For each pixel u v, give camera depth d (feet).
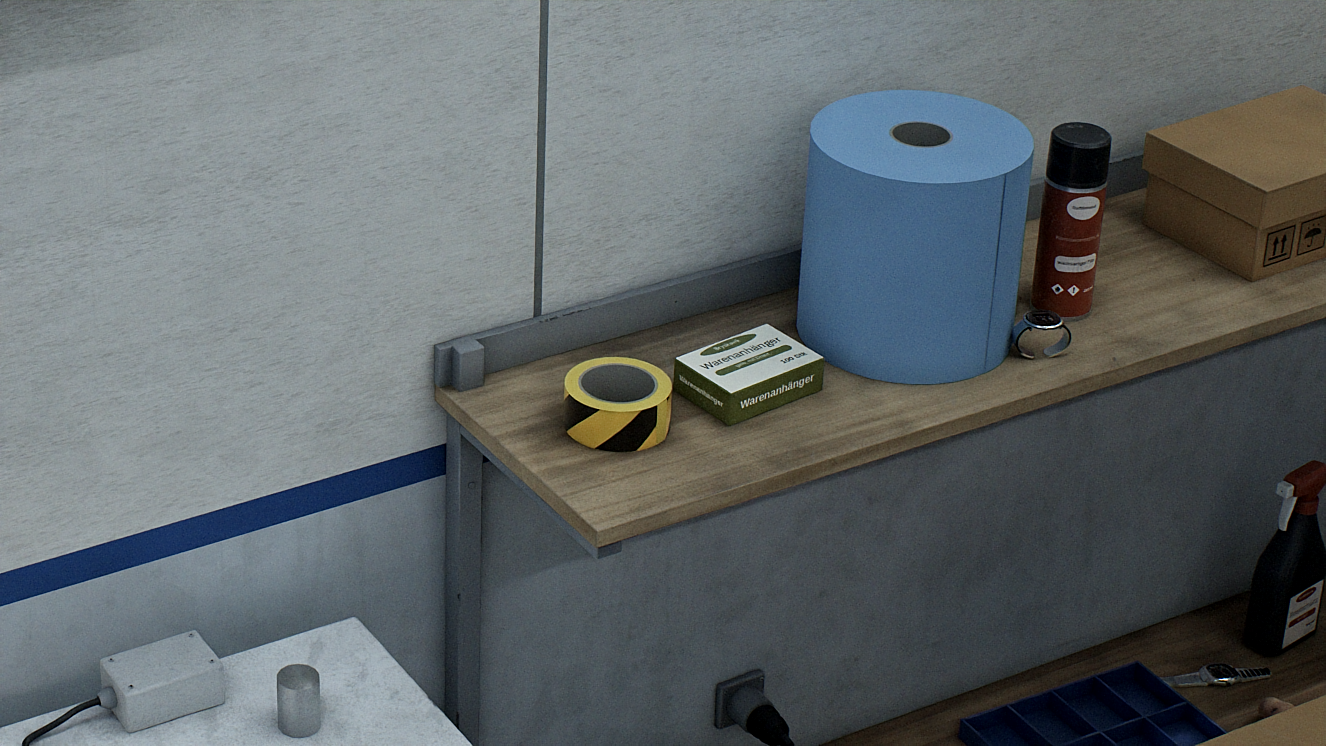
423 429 9.560
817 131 9.400
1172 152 10.099
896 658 11.167
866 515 10.743
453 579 9.812
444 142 9.099
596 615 10.304
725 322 9.796
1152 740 11.065
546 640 10.241
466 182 9.207
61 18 8.274
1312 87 10.892
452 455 9.592
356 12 8.737
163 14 8.425
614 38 9.239
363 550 9.661
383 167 9.029
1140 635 11.744
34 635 9.168
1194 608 11.910
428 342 9.413
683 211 9.687
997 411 9.231
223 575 9.425
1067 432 11.073
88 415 8.906
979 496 10.993
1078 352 9.513
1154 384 11.192
